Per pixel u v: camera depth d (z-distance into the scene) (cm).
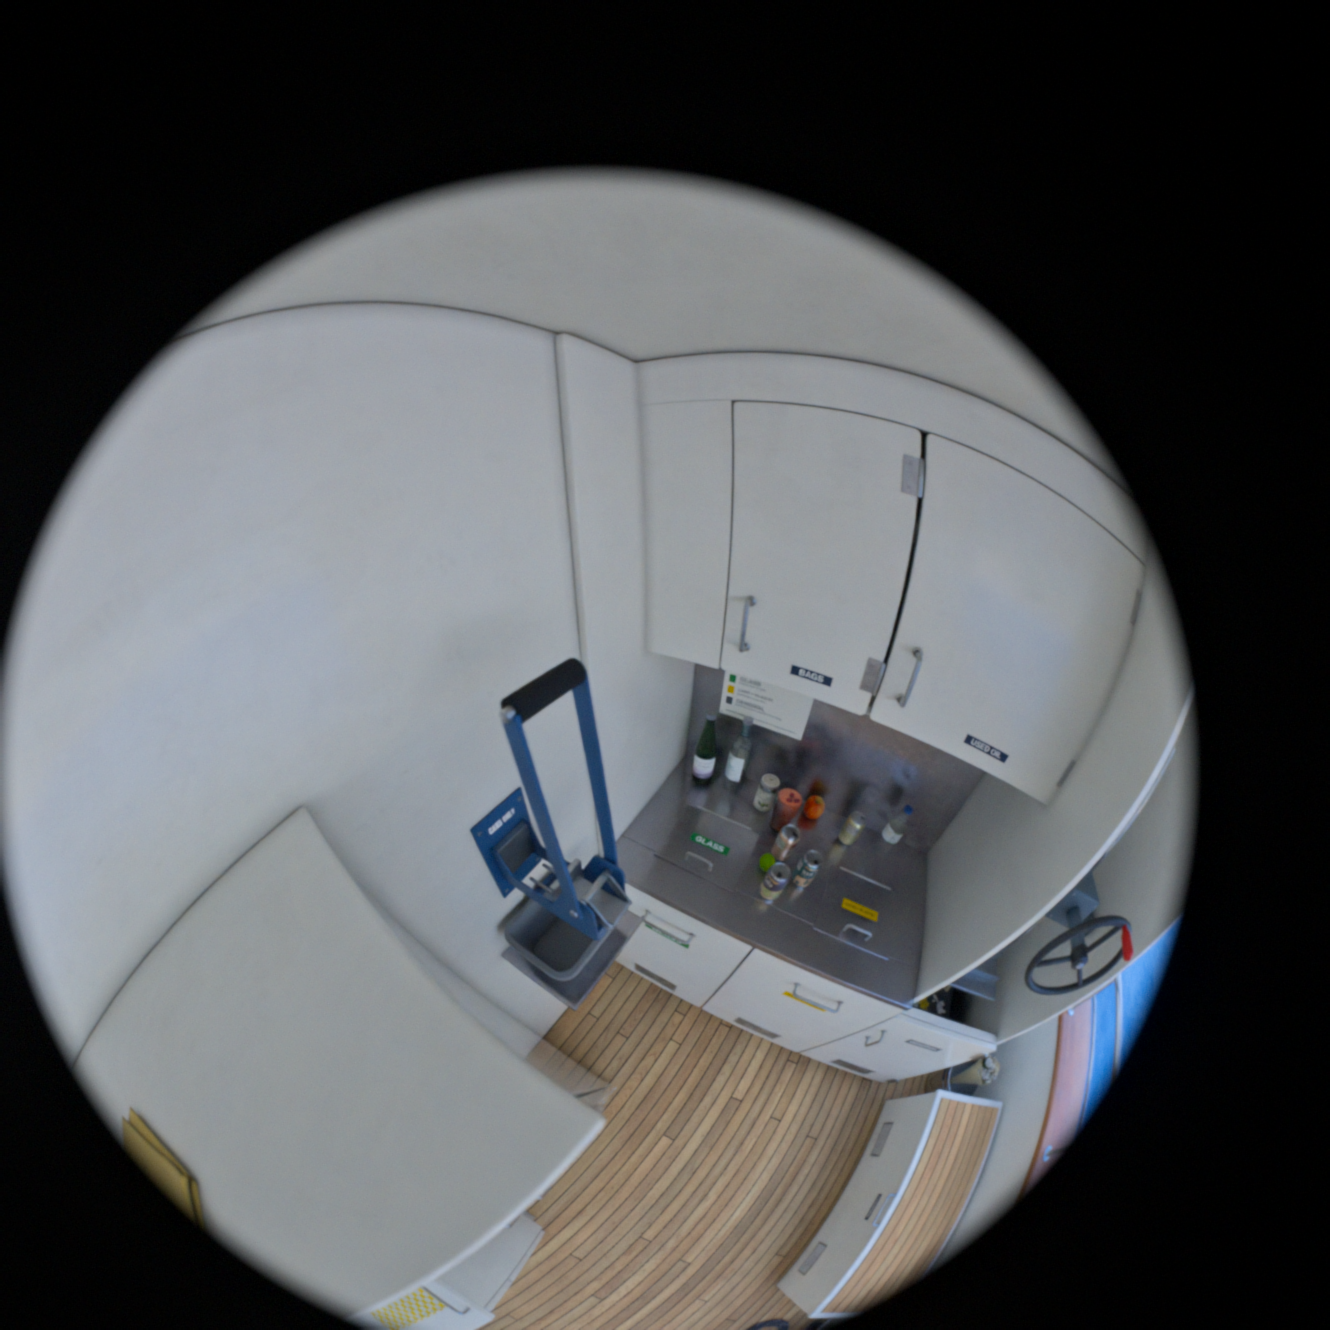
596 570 59.5
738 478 48.4
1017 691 34.3
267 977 18.3
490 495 38.7
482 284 12.9
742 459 45.5
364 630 33.9
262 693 26.3
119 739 12.9
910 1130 57.0
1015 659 32.3
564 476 46.5
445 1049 16.6
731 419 41.3
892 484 32.8
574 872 64.0
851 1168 66.0
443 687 46.3
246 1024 14.7
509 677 56.0
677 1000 152.6
